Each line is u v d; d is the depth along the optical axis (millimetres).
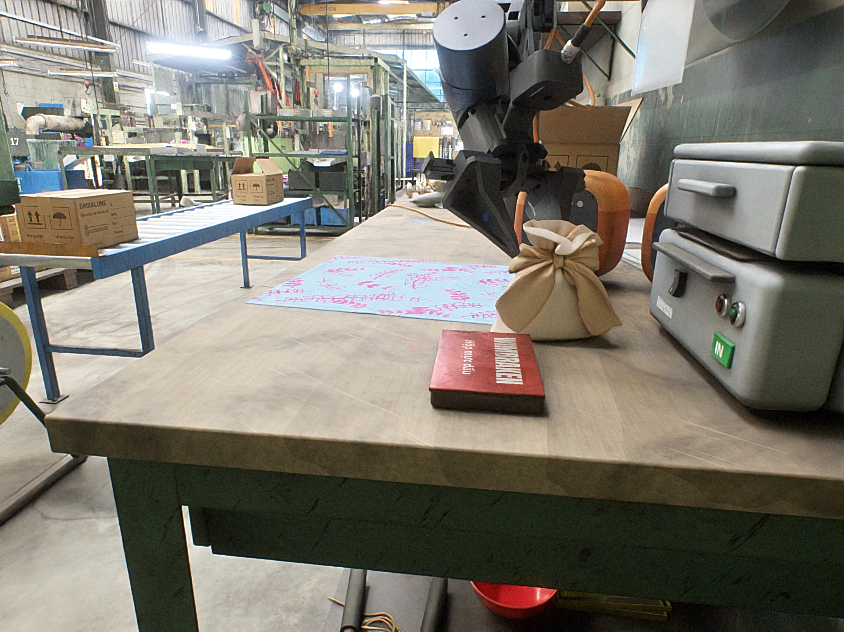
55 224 1750
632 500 285
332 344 435
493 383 334
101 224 1844
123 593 1203
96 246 1660
